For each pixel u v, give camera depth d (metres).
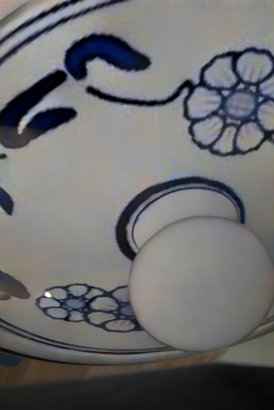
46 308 0.113
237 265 0.091
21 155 0.097
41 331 0.118
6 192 0.100
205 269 0.091
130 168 0.098
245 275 0.091
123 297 0.111
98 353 0.124
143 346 0.122
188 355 0.130
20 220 0.102
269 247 0.109
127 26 0.091
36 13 0.091
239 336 0.094
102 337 0.119
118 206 0.101
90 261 0.106
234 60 0.094
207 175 0.100
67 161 0.097
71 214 0.101
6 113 0.095
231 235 0.093
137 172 0.098
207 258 0.091
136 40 0.092
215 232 0.093
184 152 0.098
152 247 0.094
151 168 0.098
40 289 0.110
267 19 0.093
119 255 0.105
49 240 0.104
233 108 0.096
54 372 0.259
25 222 0.102
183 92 0.095
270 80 0.096
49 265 0.107
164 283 0.091
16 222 0.102
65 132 0.096
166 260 0.092
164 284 0.091
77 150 0.097
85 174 0.098
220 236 0.092
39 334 0.118
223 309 0.091
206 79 0.094
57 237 0.103
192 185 0.100
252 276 0.092
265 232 0.107
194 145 0.097
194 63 0.093
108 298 0.111
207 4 0.091
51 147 0.097
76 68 0.093
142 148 0.097
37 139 0.096
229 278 0.091
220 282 0.090
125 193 0.100
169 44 0.092
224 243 0.092
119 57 0.092
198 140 0.097
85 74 0.093
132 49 0.092
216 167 0.099
